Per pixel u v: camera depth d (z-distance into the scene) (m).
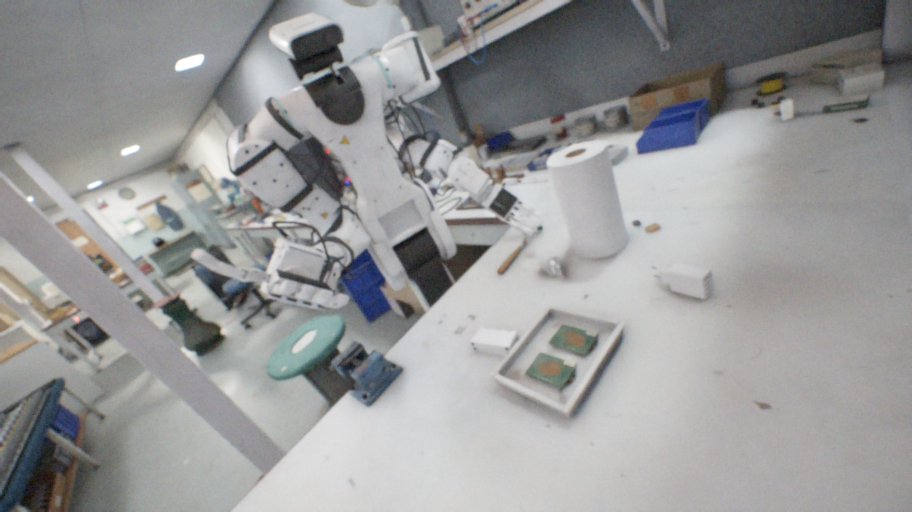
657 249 0.737
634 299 0.645
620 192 1.016
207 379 1.354
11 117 2.571
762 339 0.487
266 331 3.326
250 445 1.464
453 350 0.728
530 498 0.436
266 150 0.740
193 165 7.541
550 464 0.461
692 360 0.502
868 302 0.471
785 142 0.886
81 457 2.439
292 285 0.389
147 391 3.267
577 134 1.684
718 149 0.996
